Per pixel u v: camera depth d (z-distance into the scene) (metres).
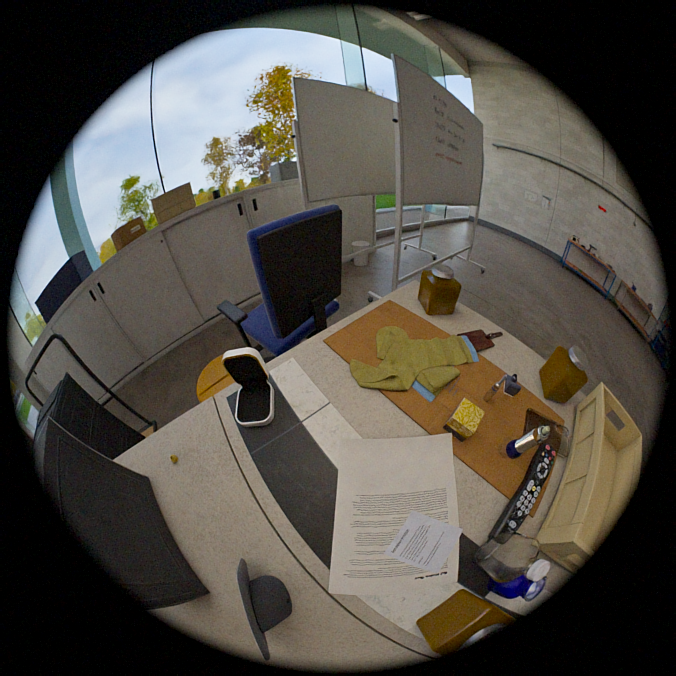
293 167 1.532
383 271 2.370
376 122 1.136
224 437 0.342
